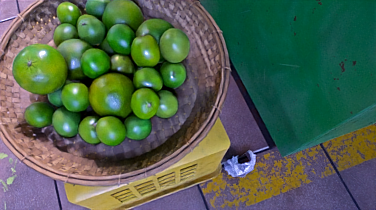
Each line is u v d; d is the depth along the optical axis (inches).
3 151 25.03
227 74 15.95
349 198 22.61
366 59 10.99
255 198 22.85
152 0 19.61
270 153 24.16
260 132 24.87
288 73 16.41
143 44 14.91
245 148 24.39
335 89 13.16
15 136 15.78
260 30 17.79
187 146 14.53
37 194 23.55
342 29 11.62
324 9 12.18
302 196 22.79
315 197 22.72
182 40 15.03
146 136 15.73
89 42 16.92
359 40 11.01
